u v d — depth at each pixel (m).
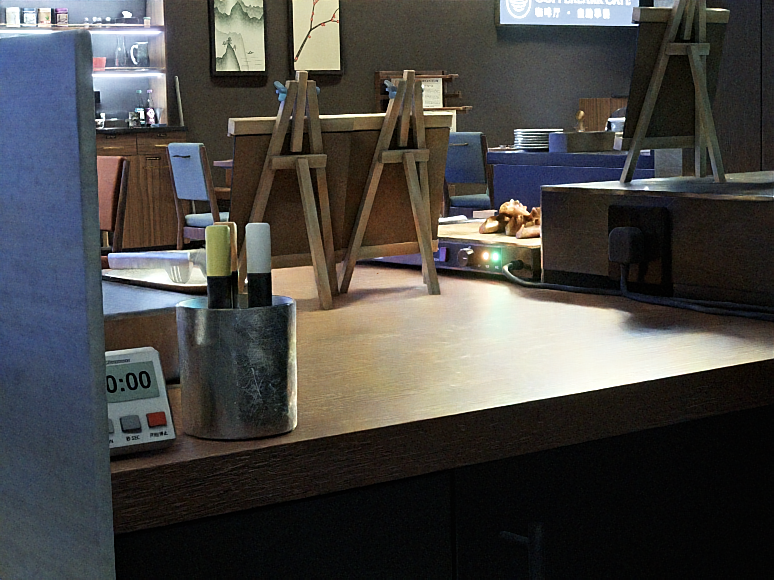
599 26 14.207
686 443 1.324
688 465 1.327
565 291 1.864
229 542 1.062
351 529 1.122
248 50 12.079
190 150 8.508
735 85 4.618
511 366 1.355
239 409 1.077
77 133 0.480
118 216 6.534
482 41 13.479
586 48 14.203
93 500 0.493
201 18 11.846
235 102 12.082
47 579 0.527
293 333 1.102
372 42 12.798
